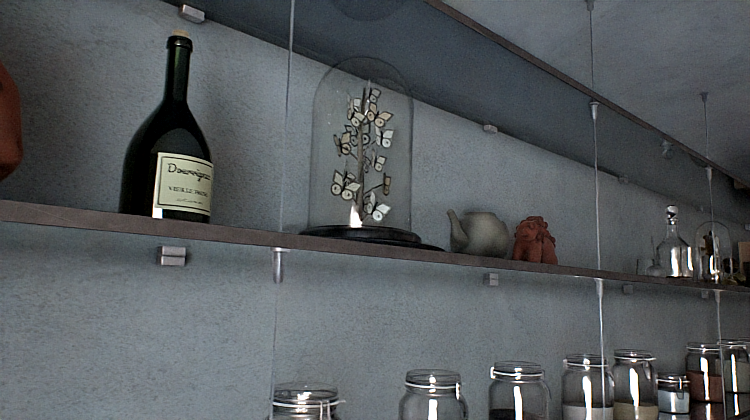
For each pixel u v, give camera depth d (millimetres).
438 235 1096
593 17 1183
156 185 551
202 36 782
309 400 653
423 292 1051
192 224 477
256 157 825
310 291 870
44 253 623
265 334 808
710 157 2268
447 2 1139
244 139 813
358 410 915
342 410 892
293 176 868
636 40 1280
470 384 1122
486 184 1225
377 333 960
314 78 915
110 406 655
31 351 605
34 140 626
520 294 1278
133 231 443
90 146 666
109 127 684
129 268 685
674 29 1224
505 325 1226
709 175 1545
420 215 1065
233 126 803
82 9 675
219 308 762
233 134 802
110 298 666
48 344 617
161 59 738
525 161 1347
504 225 956
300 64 898
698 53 1337
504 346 1216
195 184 570
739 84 1516
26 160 619
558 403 1349
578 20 1197
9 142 475
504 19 1202
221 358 757
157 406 693
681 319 1975
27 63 628
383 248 632
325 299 889
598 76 1490
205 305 748
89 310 649
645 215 1835
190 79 763
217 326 757
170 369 708
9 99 472
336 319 901
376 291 967
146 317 693
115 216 434
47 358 615
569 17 1186
